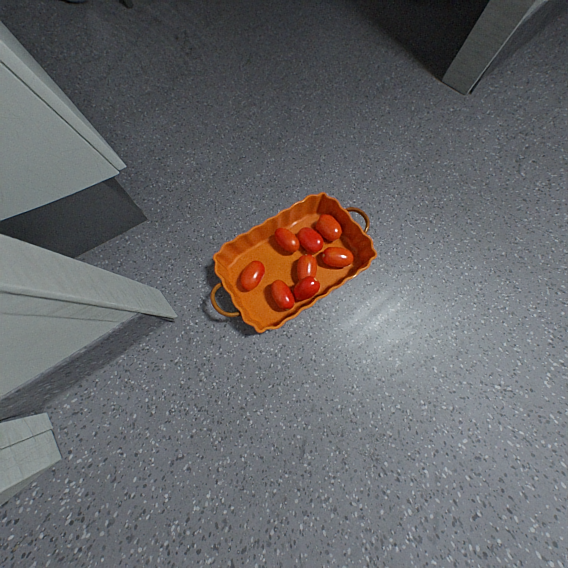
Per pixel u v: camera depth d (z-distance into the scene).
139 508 0.380
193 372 0.437
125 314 0.356
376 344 0.450
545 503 0.383
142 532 0.373
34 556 0.374
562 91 0.641
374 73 0.699
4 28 0.471
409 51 0.717
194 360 0.445
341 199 0.567
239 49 0.738
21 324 0.265
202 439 0.403
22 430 0.390
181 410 0.418
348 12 0.773
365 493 0.379
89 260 0.518
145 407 0.421
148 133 0.638
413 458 0.393
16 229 0.427
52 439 0.408
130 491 0.387
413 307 0.474
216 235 0.538
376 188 0.576
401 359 0.441
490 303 0.476
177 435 0.406
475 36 0.600
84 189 0.432
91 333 0.345
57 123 0.358
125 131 0.638
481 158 0.593
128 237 0.537
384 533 0.367
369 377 0.431
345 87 0.687
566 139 0.598
